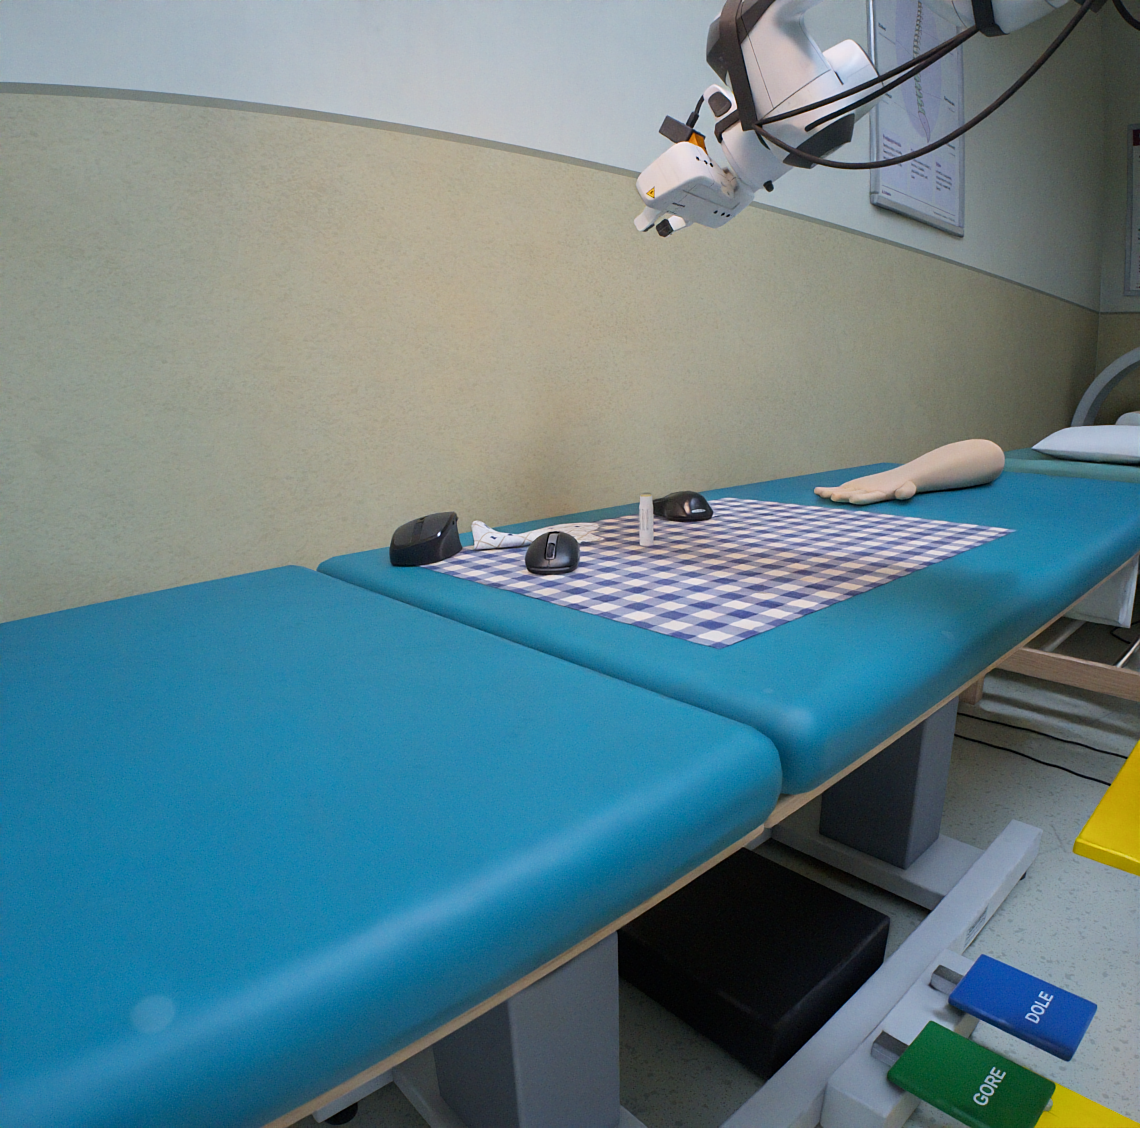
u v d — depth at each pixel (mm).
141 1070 200
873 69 705
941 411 2057
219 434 838
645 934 1063
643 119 1151
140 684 497
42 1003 215
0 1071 187
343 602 685
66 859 294
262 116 786
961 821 1510
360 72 846
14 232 656
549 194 1065
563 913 298
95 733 419
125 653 565
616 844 318
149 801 342
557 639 569
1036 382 2577
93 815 329
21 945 241
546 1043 702
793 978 959
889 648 506
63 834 313
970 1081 750
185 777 365
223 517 860
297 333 873
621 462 1266
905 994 937
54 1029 205
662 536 922
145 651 568
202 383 813
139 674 516
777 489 1316
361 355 932
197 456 827
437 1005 263
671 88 1176
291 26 779
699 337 1334
